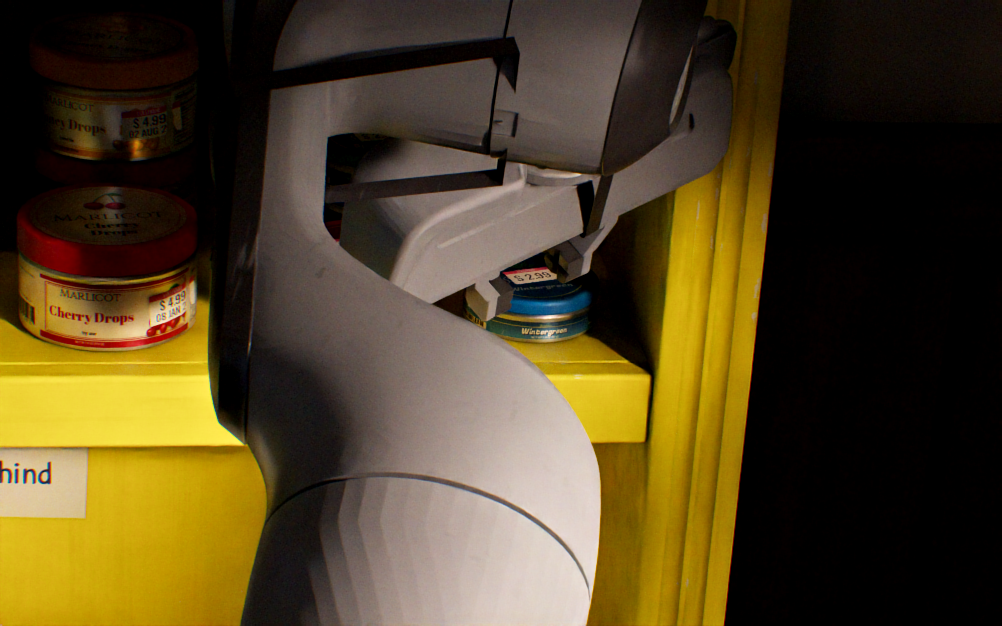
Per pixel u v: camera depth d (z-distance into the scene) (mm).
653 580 1441
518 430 862
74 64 1447
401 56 990
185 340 1401
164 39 1487
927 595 1916
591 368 1401
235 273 921
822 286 1805
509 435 858
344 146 1476
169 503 1780
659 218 1387
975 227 1796
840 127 1773
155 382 1359
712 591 1449
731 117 1264
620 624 1488
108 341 1378
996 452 1876
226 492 1783
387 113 1029
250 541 1800
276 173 951
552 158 1034
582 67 1004
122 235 1375
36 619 1801
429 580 817
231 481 1780
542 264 1465
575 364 1404
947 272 1815
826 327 1818
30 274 1381
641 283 1432
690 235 1362
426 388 866
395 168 1173
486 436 855
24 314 1397
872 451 1862
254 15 999
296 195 945
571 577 853
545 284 1439
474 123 1024
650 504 1422
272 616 827
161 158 1479
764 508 1868
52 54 1453
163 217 1401
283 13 999
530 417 868
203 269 1488
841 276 1804
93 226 1384
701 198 1357
